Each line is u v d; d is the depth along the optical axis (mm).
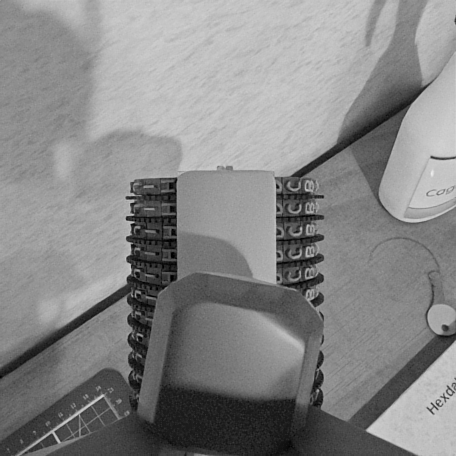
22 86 270
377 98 527
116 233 410
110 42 286
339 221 474
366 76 483
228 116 397
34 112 286
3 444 386
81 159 333
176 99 349
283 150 482
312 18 378
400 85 539
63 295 423
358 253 459
